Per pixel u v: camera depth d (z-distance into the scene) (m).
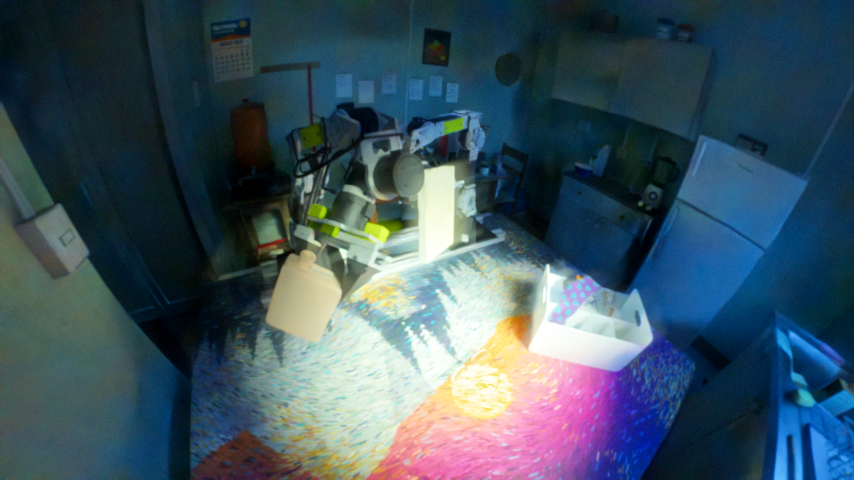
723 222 0.835
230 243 1.465
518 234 1.167
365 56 1.604
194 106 0.982
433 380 0.575
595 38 1.418
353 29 1.453
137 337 0.415
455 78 2.015
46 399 0.144
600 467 0.377
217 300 0.684
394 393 0.538
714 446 0.480
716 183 0.834
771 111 0.740
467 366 0.612
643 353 0.625
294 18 1.232
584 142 2.095
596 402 0.513
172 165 1.018
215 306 0.663
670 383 0.524
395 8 1.480
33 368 0.141
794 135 0.662
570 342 0.582
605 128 1.869
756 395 0.441
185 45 0.788
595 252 1.833
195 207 1.151
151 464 0.289
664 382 0.531
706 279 0.945
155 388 0.417
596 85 1.565
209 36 1.024
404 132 0.702
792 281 0.774
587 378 0.574
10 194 0.140
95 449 0.188
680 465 0.566
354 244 0.361
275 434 0.411
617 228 1.625
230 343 0.571
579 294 0.660
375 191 0.375
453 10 1.654
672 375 0.545
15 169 0.148
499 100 2.333
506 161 2.804
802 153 0.646
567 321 0.668
